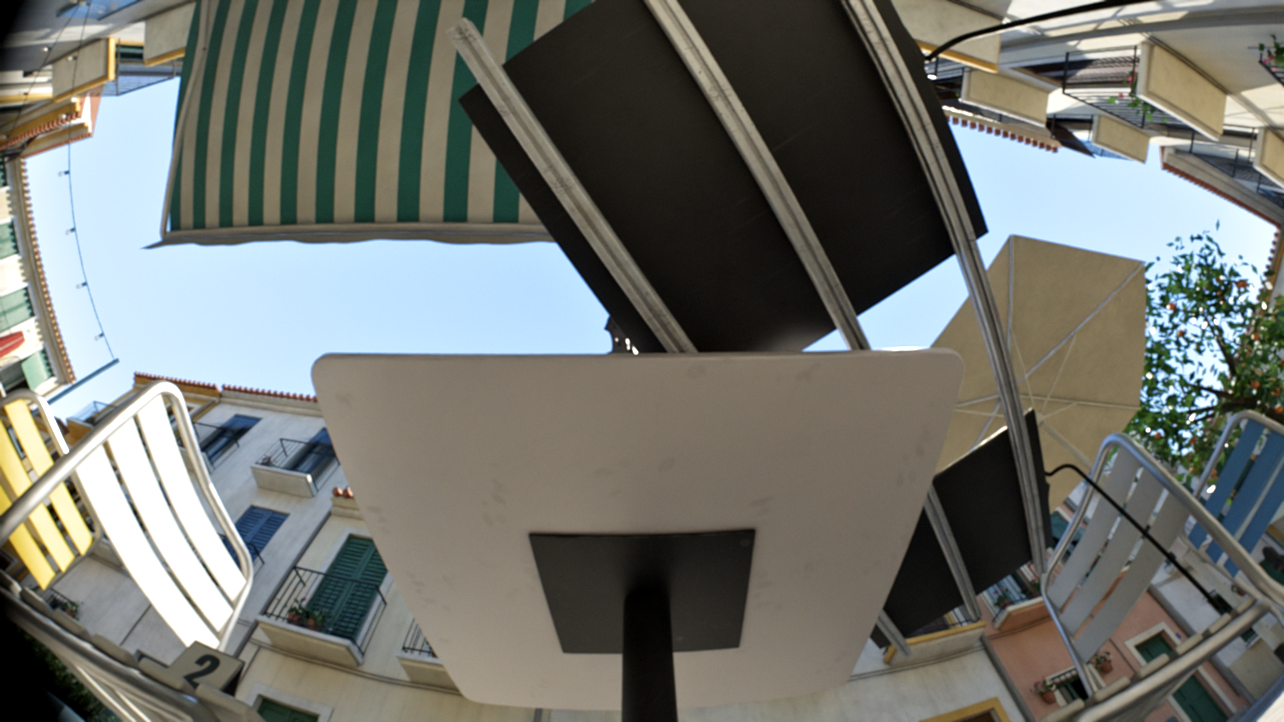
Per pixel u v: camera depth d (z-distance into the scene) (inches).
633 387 16.94
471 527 18.73
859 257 17.50
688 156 15.49
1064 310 88.23
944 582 26.42
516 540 19.22
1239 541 26.59
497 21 68.44
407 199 72.44
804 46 14.44
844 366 17.61
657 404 17.31
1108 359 94.14
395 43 66.39
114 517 11.13
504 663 23.09
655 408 17.36
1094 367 95.90
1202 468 103.06
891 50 13.99
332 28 63.39
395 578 19.71
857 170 16.25
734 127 14.55
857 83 15.07
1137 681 10.96
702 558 20.40
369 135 69.02
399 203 72.35
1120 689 10.77
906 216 17.08
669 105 14.78
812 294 17.85
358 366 15.40
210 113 61.43
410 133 70.16
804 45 14.42
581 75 14.07
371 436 16.55
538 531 19.11
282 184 67.71
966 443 101.88
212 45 58.38
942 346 83.14
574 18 13.32
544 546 19.23
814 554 21.47
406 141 70.33
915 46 14.89
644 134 15.05
